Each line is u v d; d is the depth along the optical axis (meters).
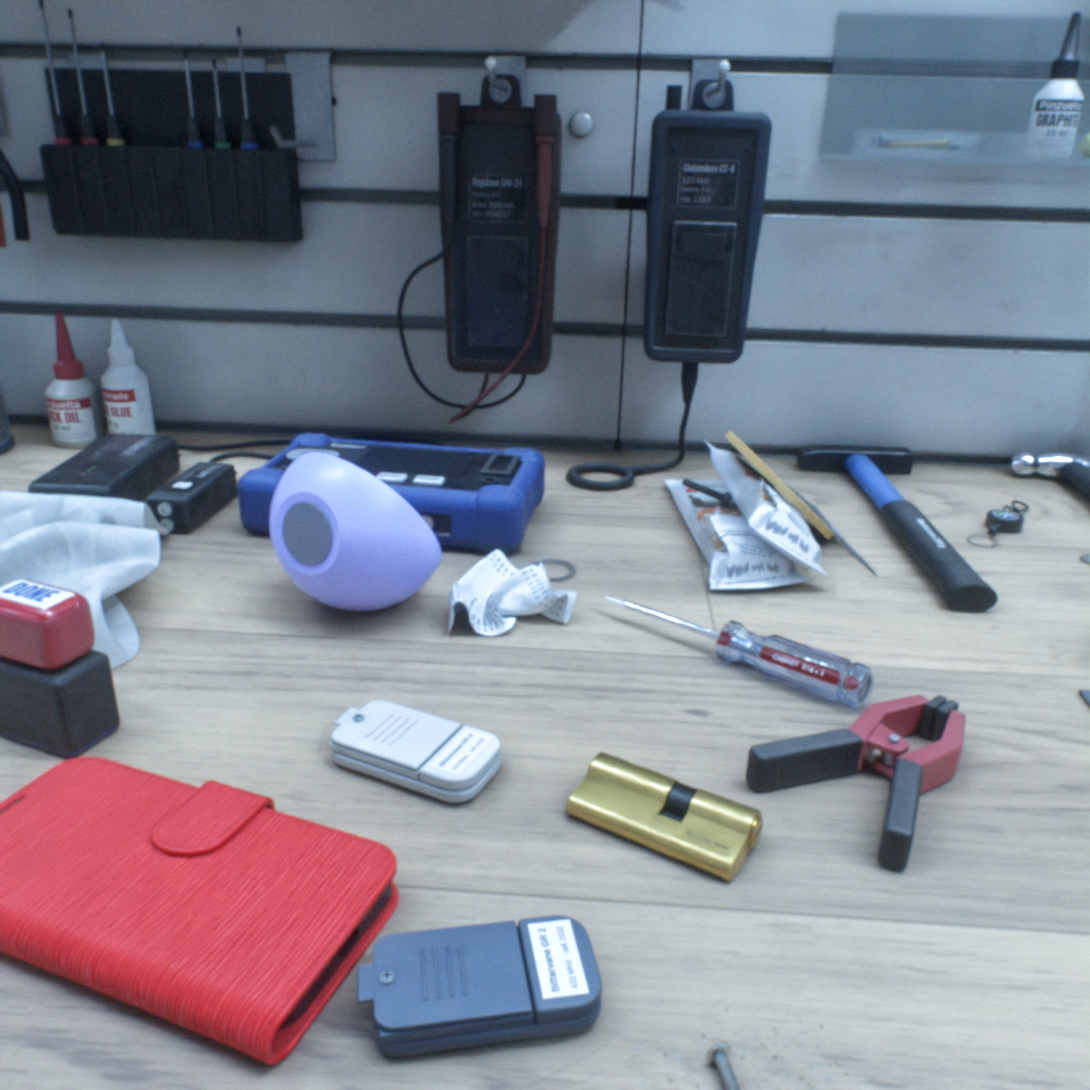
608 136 0.743
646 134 0.741
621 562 0.621
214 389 0.846
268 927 0.307
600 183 0.757
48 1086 0.273
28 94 0.761
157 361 0.840
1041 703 0.474
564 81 0.730
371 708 0.431
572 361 0.814
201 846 0.337
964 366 0.793
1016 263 0.759
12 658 0.406
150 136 0.763
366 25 0.725
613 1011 0.301
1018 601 0.581
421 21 0.721
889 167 0.738
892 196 0.746
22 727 0.417
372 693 0.469
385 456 0.684
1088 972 0.320
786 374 0.806
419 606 0.556
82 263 0.811
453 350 0.745
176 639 0.514
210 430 0.873
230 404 0.851
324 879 0.327
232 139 0.760
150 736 0.431
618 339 0.804
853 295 0.777
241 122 0.754
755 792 0.404
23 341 0.841
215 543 0.634
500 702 0.464
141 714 0.447
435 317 0.809
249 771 0.410
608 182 0.757
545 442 0.855
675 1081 0.279
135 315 0.836
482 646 0.514
